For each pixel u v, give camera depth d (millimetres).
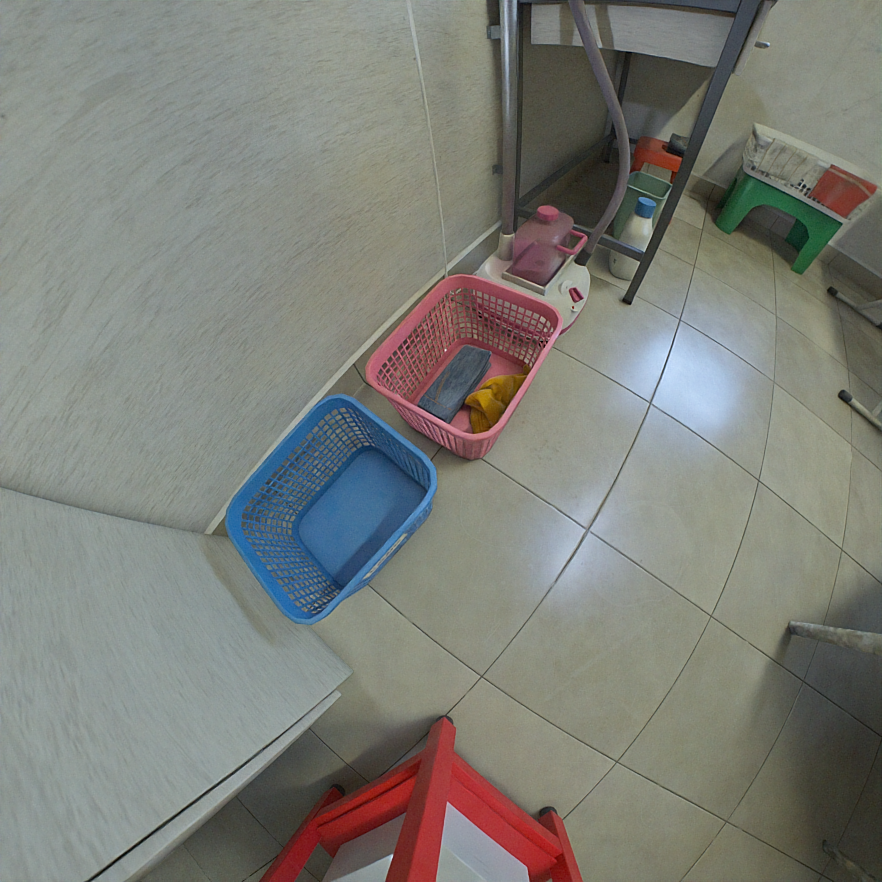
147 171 217
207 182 283
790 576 425
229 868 332
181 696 241
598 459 657
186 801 135
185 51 151
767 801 224
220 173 288
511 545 623
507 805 312
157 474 465
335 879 208
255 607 537
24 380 214
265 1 155
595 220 1008
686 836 249
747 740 308
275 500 762
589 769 387
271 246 424
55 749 94
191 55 158
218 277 385
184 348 403
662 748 365
